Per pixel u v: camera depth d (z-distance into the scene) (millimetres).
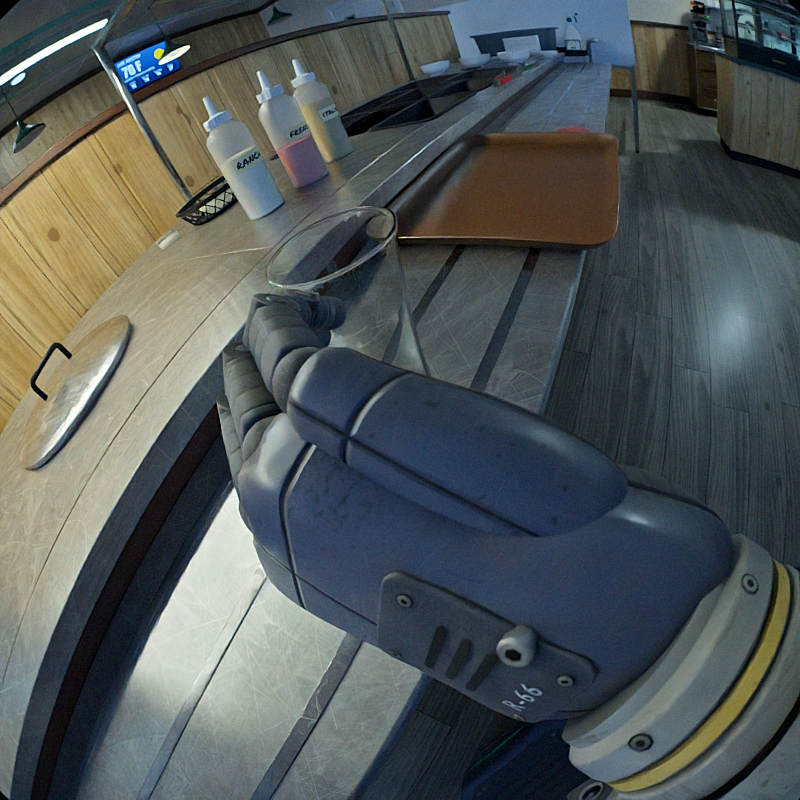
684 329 1148
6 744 107
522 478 54
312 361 67
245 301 354
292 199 526
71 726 177
